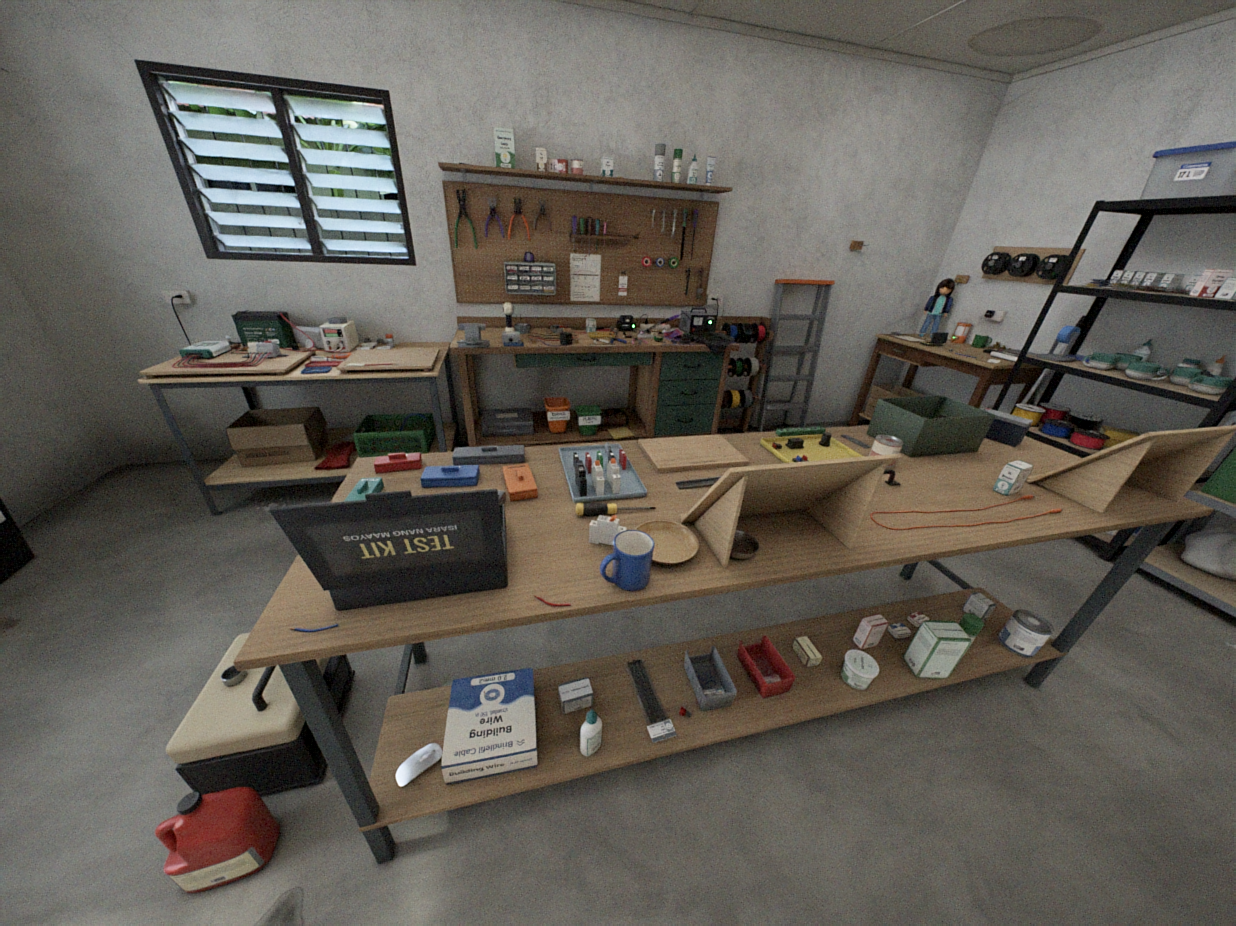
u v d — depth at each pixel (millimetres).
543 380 3150
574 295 2898
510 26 2218
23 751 1269
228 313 2502
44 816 1135
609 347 2540
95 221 2187
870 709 1508
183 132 2180
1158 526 1267
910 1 2138
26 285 2237
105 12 1884
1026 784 1316
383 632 709
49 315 2315
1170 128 2274
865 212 3140
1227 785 1340
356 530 626
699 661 1406
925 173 3111
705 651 1456
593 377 3233
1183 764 1391
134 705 1402
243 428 2309
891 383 3966
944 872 1119
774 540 980
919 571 2177
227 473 2333
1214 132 2137
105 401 2560
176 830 937
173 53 1987
